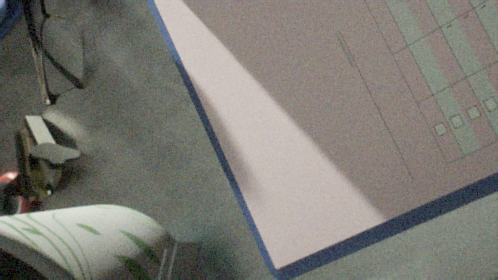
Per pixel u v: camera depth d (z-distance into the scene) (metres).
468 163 0.478
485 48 0.465
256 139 0.563
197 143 0.598
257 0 0.551
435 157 0.489
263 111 0.557
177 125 0.607
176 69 0.602
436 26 0.481
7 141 0.721
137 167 0.635
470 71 0.472
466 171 0.479
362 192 0.519
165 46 0.606
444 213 0.490
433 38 0.482
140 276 0.207
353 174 0.522
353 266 0.533
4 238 0.161
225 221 0.590
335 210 0.532
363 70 0.511
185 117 0.602
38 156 0.645
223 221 0.591
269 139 0.556
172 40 0.598
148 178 0.629
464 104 0.476
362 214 0.521
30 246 0.161
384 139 0.507
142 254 0.223
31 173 0.680
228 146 0.577
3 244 0.161
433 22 0.481
